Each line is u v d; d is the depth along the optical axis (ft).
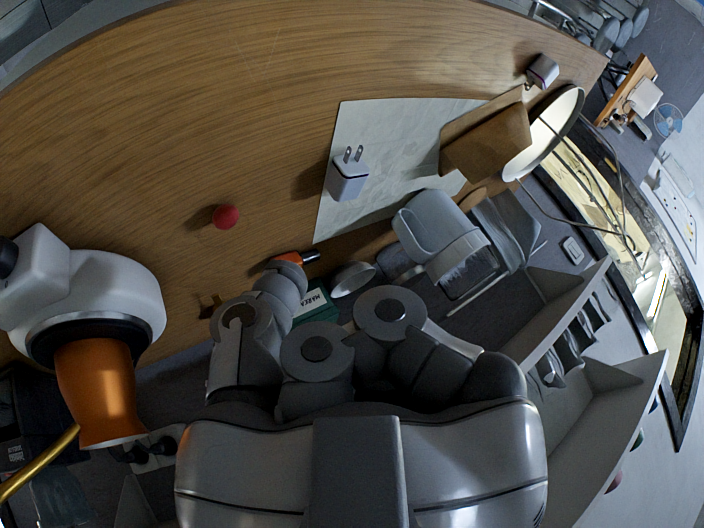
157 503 1.048
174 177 0.591
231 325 0.321
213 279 1.064
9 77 0.335
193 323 1.295
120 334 0.614
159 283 0.888
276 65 0.491
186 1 0.292
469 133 1.014
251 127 0.599
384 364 0.252
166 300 0.999
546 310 1.724
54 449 0.323
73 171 0.400
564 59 0.847
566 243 2.226
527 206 2.415
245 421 0.200
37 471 0.248
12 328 0.368
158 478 1.135
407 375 0.235
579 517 0.650
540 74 0.787
